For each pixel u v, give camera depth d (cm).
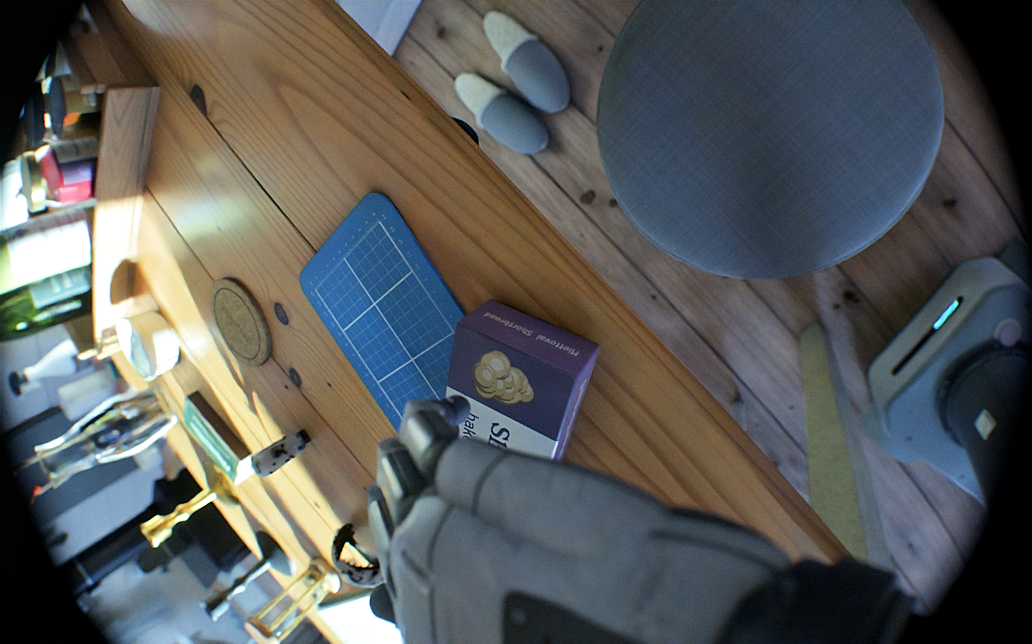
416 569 12.0
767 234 42.5
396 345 34.0
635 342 25.1
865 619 6.6
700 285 95.2
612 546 10.0
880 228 38.4
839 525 41.8
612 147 46.9
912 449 65.3
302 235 35.5
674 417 25.5
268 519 59.8
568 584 10.0
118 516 212.0
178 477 140.0
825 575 7.8
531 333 25.5
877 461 88.7
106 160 39.7
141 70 38.3
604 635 9.0
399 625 13.0
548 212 105.9
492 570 10.8
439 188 27.7
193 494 139.9
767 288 89.0
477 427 27.3
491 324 25.6
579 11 87.6
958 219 68.8
